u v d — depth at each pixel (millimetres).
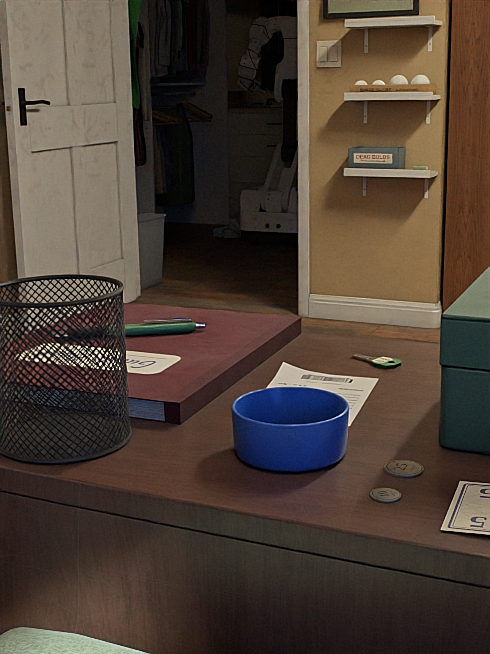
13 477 581
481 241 4025
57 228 4097
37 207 3945
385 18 3787
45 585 592
